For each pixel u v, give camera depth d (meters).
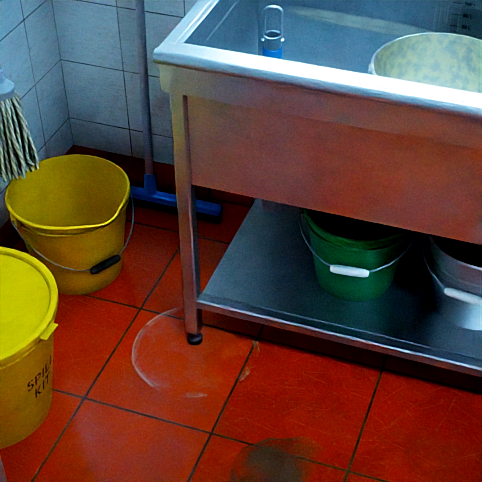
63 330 2.542
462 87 2.199
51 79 2.801
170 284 2.676
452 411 2.330
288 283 2.442
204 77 1.951
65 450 2.245
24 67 2.644
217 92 1.964
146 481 2.179
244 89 1.937
